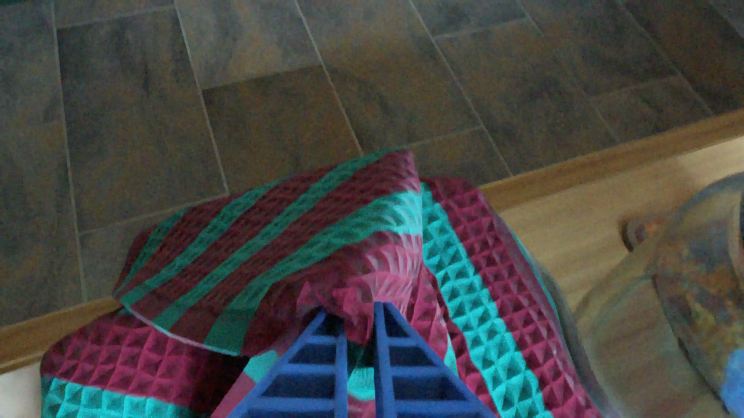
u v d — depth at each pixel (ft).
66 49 4.108
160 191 3.555
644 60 4.600
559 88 4.339
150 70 4.070
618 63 4.551
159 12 4.389
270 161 3.747
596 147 4.063
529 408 0.569
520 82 4.334
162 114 3.872
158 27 4.303
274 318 0.341
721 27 4.931
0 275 3.174
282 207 0.601
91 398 0.540
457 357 0.601
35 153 3.619
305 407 0.266
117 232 3.382
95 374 0.548
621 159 1.006
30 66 3.995
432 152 3.905
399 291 0.442
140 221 3.434
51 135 3.702
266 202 0.638
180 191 3.568
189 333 0.414
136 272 0.702
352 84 4.167
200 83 4.046
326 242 0.422
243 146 3.791
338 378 0.288
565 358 0.606
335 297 0.328
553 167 0.983
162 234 0.725
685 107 4.362
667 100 4.383
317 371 0.293
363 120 3.999
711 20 4.968
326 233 0.445
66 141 3.694
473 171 3.852
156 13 4.381
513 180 0.960
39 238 3.315
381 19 4.564
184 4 4.460
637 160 1.008
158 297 0.548
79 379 0.546
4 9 4.271
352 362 0.337
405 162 0.598
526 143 4.023
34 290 3.148
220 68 4.137
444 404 0.275
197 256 0.608
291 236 0.492
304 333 0.326
